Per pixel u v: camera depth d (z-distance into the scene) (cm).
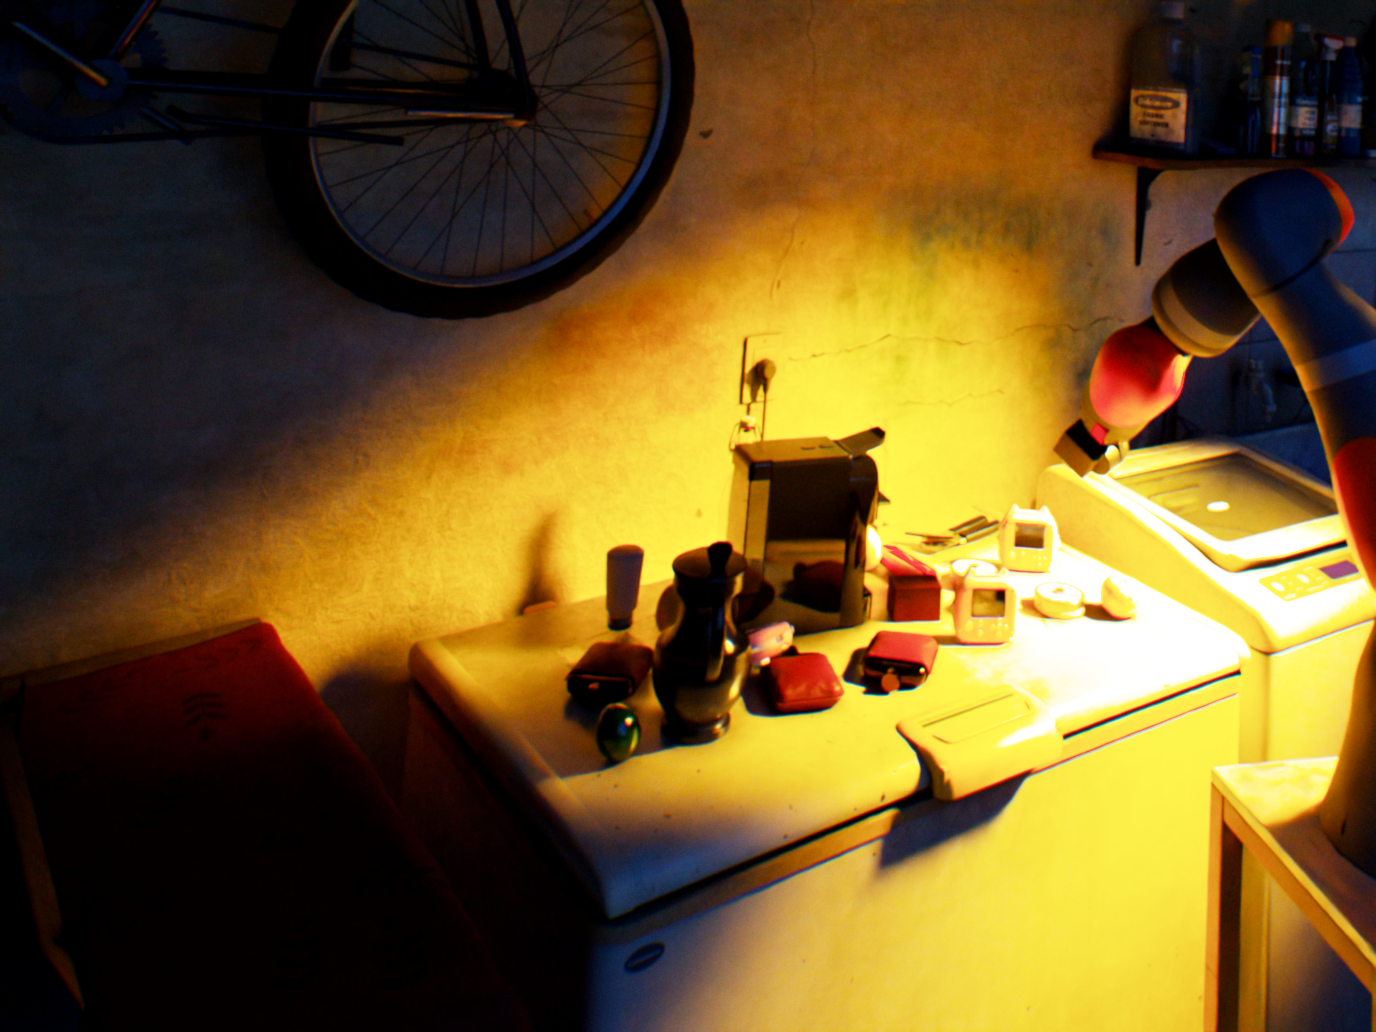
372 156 203.8
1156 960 202.7
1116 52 304.5
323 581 201.9
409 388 208.2
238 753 161.1
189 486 190.8
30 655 180.9
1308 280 176.8
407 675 209.8
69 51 159.1
